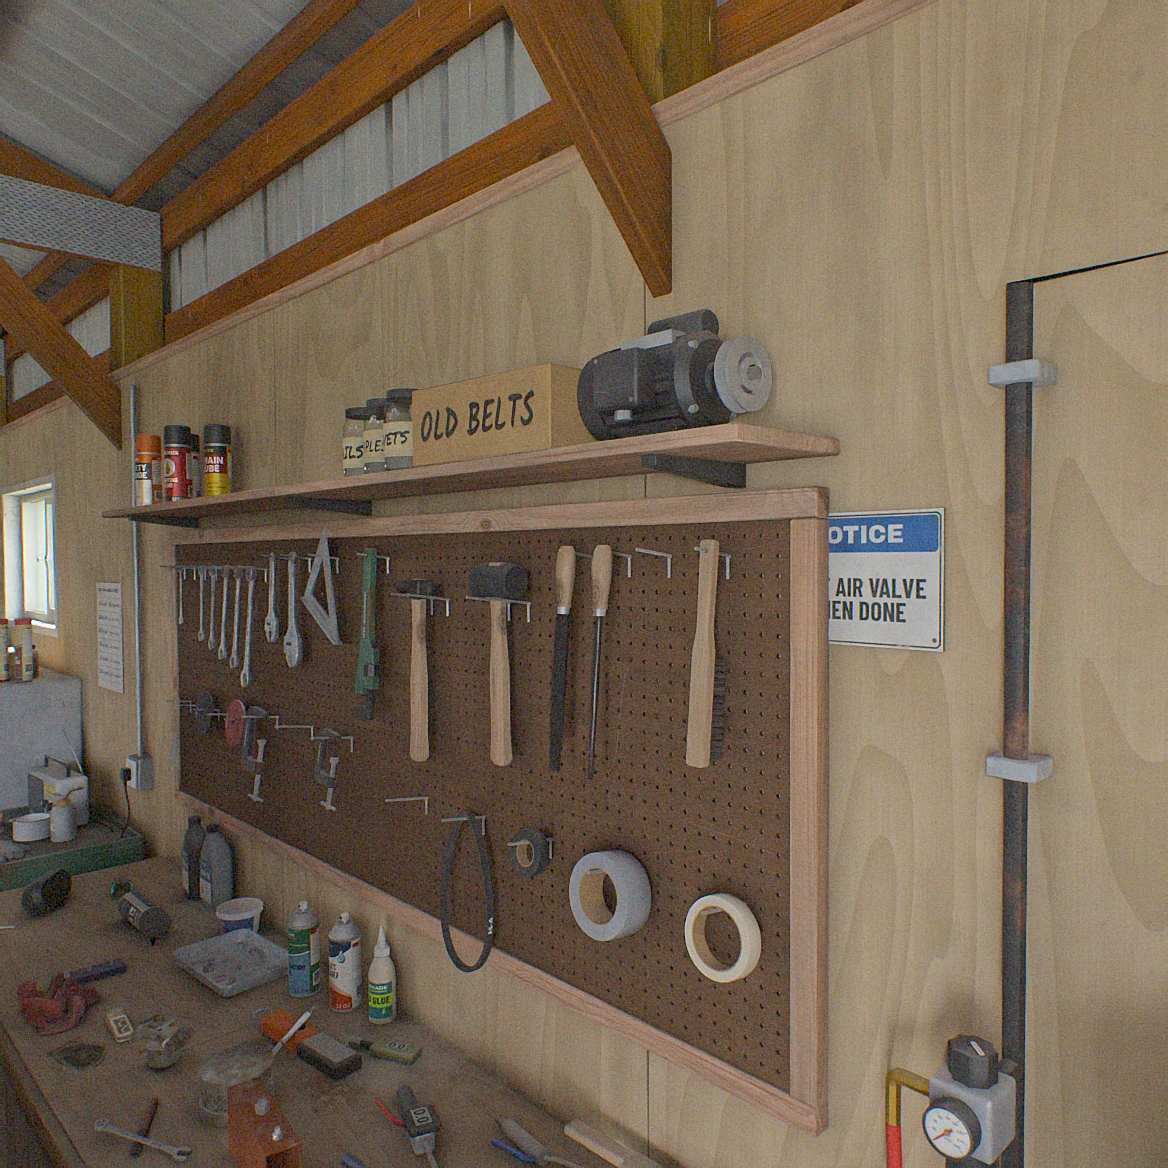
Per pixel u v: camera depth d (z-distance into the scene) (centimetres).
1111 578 87.9
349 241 222.9
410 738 174.6
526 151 173.7
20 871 262.3
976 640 97.6
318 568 192.2
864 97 105.4
